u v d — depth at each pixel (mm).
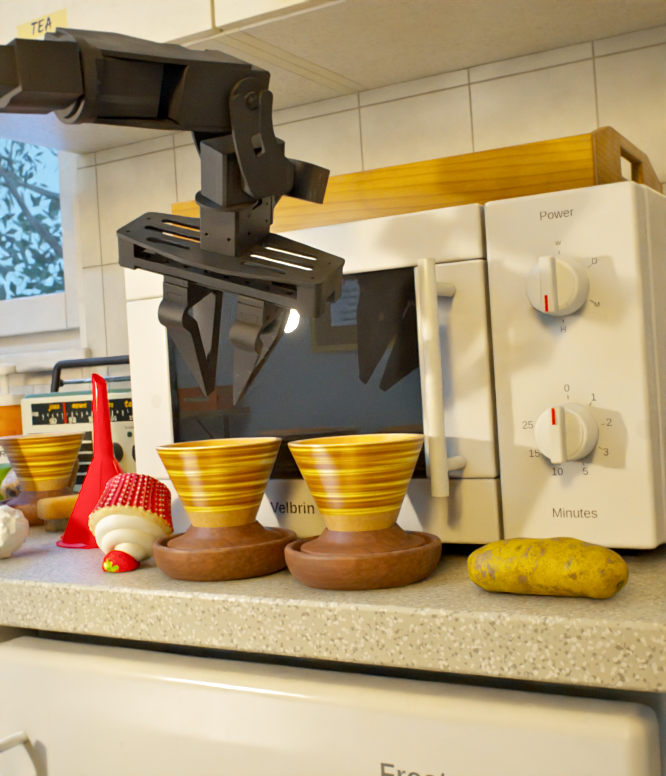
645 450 678
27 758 818
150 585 737
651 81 1107
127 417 1317
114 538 803
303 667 730
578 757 584
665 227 744
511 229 720
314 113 1325
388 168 815
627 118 1121
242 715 706
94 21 1113
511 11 1031
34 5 1159
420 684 667
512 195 766
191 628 703
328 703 670
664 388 715
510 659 584
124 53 539
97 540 817
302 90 1270
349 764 663
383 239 772
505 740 607
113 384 1519
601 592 597
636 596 608
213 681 720
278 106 1337
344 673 703
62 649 814
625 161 1124
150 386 894
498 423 731
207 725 722
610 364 688
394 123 1267
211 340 710
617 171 803
